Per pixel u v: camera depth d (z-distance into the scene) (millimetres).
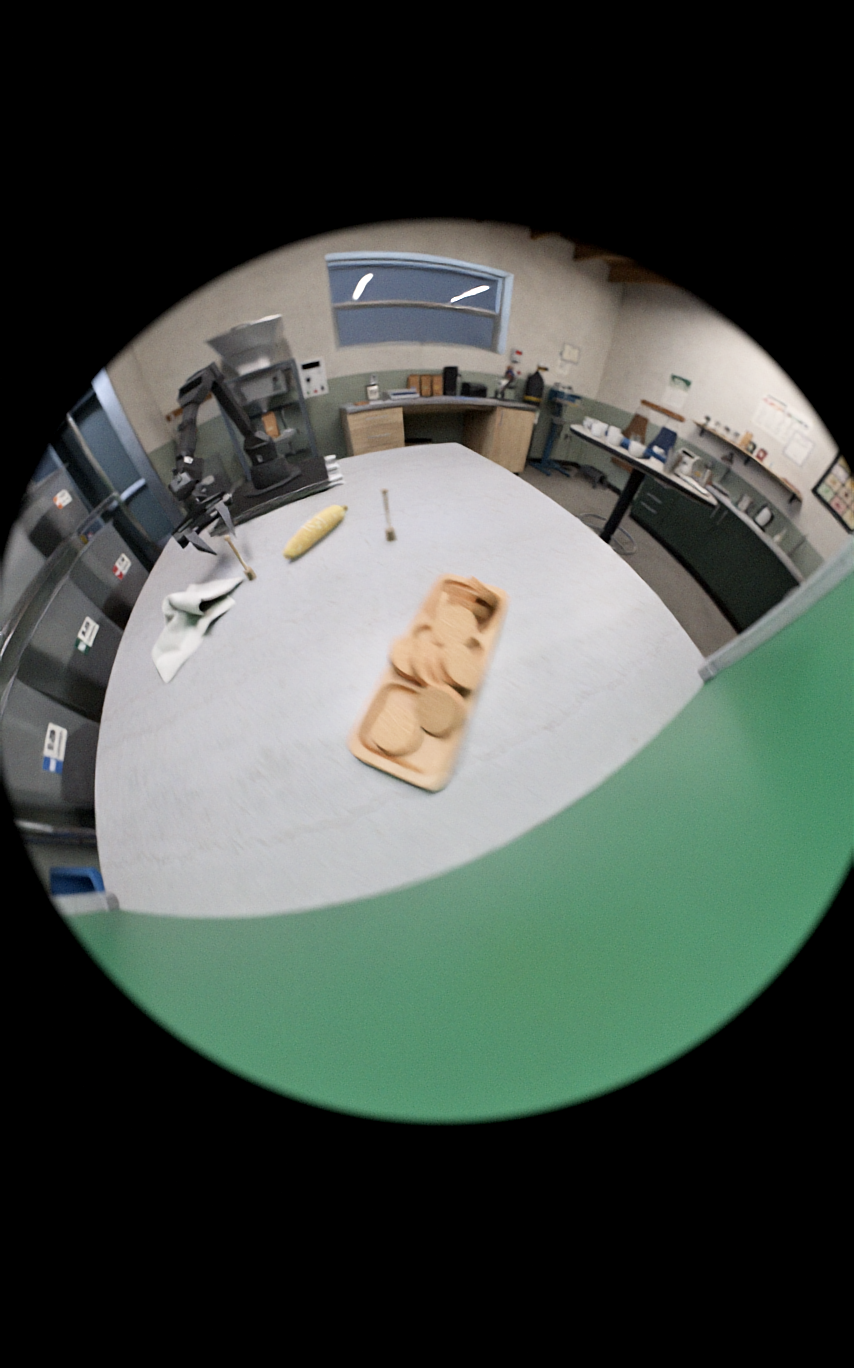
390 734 254
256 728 271
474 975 58
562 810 235
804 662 77
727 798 70
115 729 236
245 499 538
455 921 109
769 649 162
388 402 1261
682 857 63
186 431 217
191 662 311
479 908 116
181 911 133
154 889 134
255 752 256
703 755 129
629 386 1375
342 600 369
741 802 59
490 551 433
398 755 260
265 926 133
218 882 171
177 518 1165
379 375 1324
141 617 367
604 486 2564
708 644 1366
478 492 560
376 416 1347
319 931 124
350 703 293
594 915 66
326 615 354
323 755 262
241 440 1294
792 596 135
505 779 257
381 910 152
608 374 1456
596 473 2406
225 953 75
